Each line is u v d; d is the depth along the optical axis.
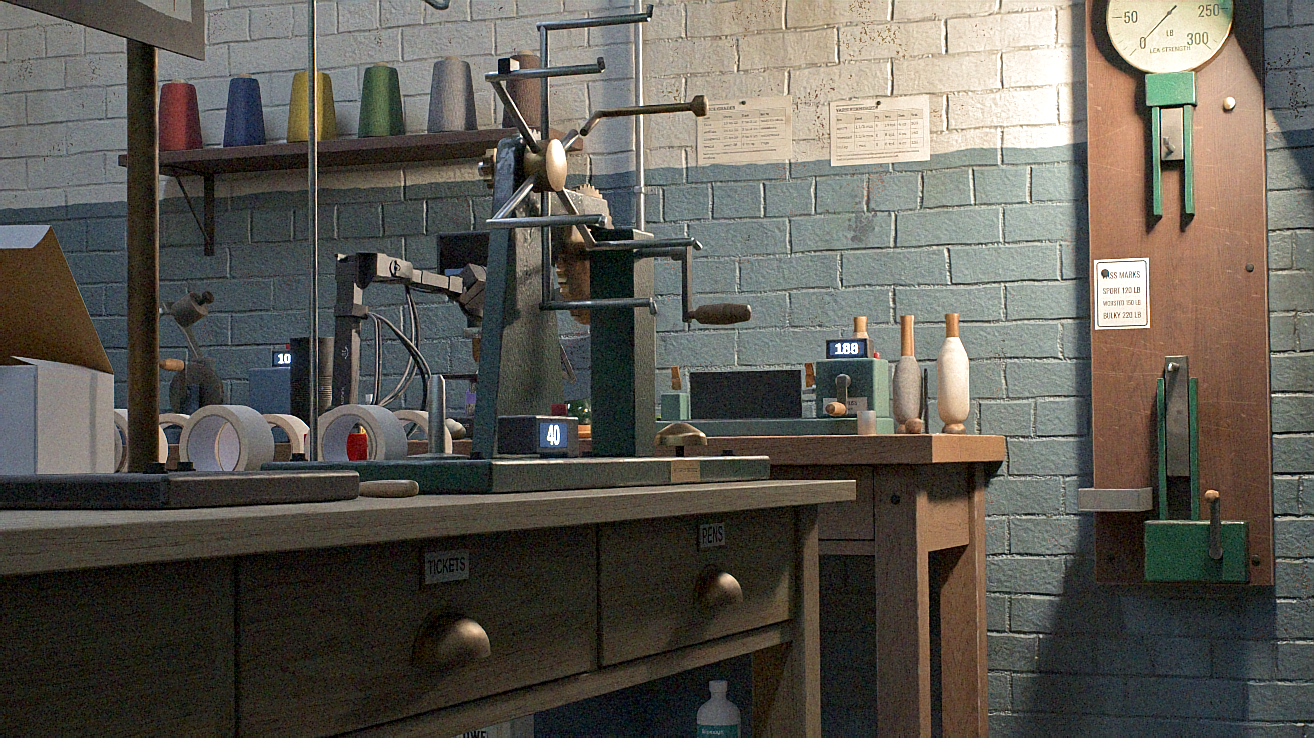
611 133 4.421
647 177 4.390
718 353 4.323
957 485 3.963
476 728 1.604
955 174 4.160
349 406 2.077
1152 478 3.969
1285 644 3.915
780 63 4.295
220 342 4.741
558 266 2.438
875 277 4.211
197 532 1.179
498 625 1.635
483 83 4.529
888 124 4.210
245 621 1.302
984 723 4.059
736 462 2.342
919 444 3.577
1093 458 4.009
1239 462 3.915
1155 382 3.972
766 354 4.286
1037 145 4.105
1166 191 3.976
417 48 4.588
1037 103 4.107
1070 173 4.080
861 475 3.658
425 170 4.572
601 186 4.426
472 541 1.596
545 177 2.231
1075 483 4.059
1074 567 4.055
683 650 2.022
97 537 1.095
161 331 4.796
